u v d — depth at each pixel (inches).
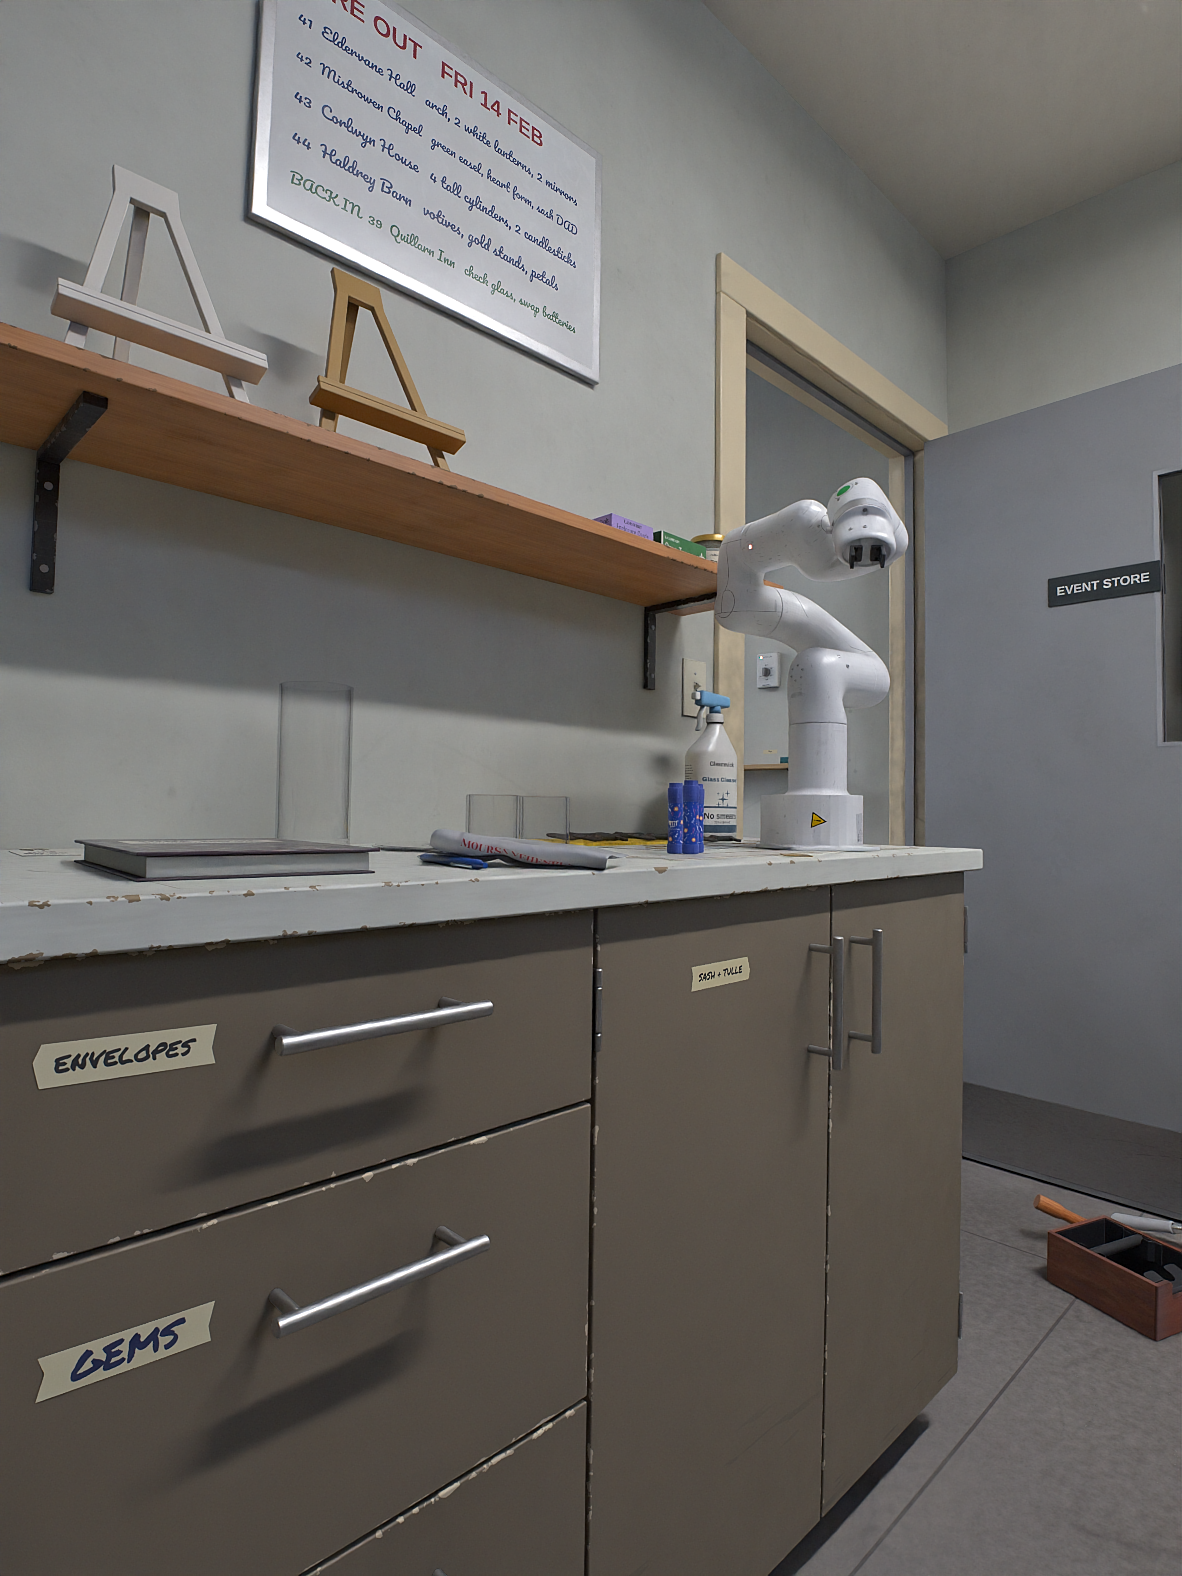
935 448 97.22
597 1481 29.42
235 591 42.84
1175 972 78.21
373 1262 23.50
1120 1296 61.84
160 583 40.32
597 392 61.16
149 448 36.43
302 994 22.21
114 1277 18.91
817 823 45.00
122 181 35.32
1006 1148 88.79
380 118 48.22
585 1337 29.12
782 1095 37.69
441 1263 23.14
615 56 63.02
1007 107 80.77
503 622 54.88
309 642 45.60
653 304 65.61
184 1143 20.06
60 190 37.30
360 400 38.60
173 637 40.72
